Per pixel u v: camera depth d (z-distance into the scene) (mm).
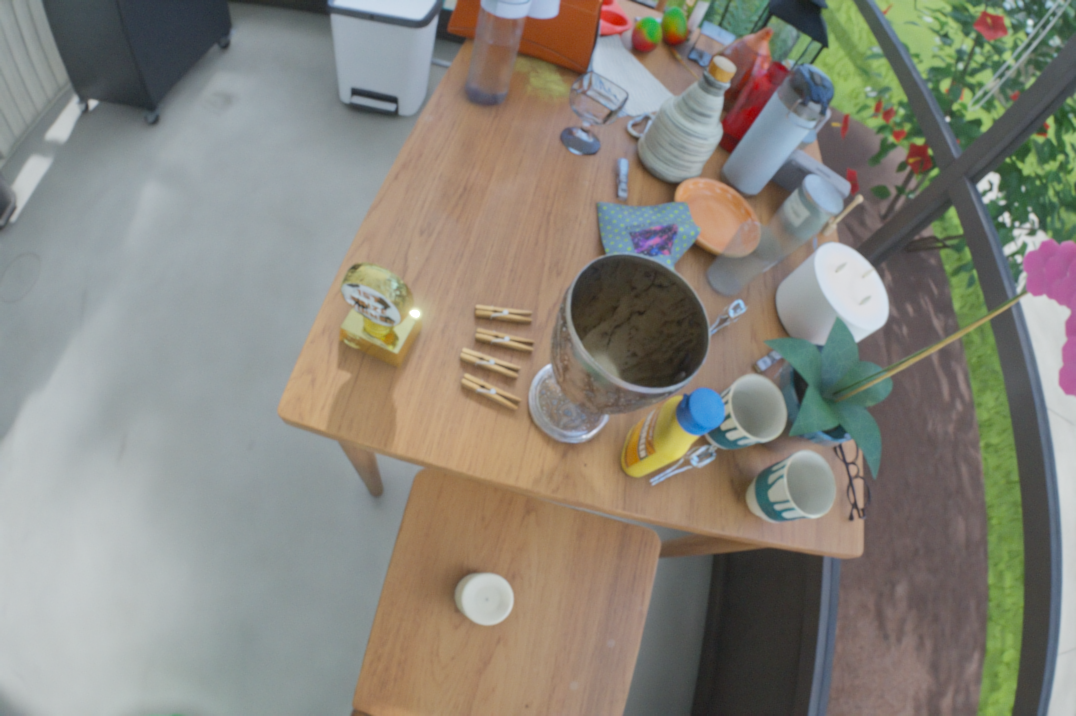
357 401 555
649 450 520
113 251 1273
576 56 871
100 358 1141
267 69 1722
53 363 1092
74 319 1159
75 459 1017
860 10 1164
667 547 1071
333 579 1085
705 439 634
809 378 533
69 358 1113
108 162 1393
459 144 754
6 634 747
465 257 667
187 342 1229
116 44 1160
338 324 588
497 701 672
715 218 798
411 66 1547
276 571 1059
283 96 1674
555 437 582
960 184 759
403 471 1234
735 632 1116
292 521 1117
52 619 828
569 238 720
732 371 688
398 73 1573
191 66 1517
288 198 1491
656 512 578
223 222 1403
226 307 1297
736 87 880
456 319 626
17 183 1265
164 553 1000
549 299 669
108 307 1203
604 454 595
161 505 1044
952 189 780
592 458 590
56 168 1331
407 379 580
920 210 868
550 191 752
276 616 1015
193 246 1347
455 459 554
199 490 1086
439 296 634
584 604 765
